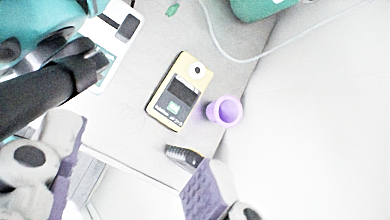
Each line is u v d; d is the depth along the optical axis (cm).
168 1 62.3
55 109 9.9
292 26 68.9
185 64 60.2
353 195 36.7
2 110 7.4
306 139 47.9
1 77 21.1
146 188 91.0
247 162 57.2
